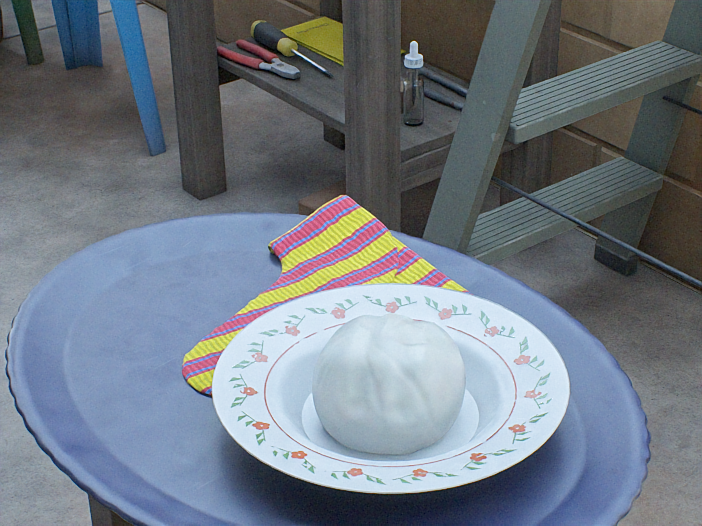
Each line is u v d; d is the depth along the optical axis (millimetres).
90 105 2634
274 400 974
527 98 1678
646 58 1782
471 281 1140
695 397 1809
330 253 1181
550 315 1087
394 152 1880
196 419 1000
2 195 2326
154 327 1104
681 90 1840
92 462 946
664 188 2014
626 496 897
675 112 1864
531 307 1100
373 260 1169
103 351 1076
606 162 2093
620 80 1720
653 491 1651
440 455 920
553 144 2178
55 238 2198
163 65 2796
